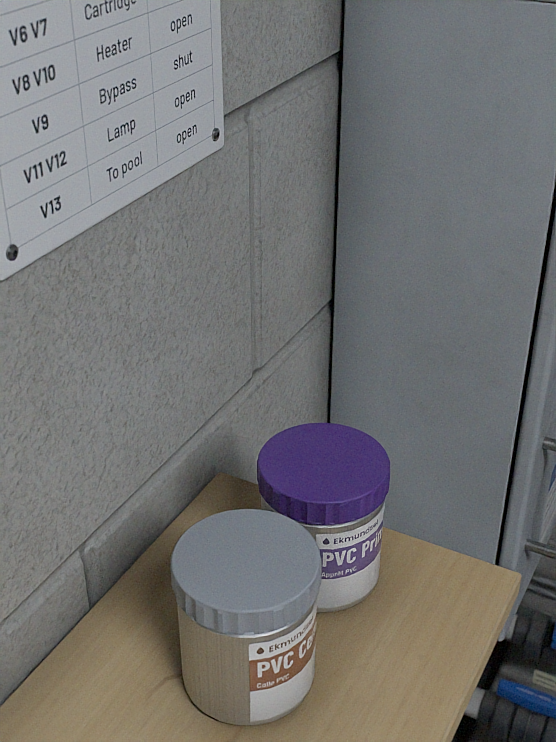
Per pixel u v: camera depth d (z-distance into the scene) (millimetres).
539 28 637
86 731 523
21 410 493
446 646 572
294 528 524
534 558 958
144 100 514
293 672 513
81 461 552
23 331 479
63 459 536
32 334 485
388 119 716
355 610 595
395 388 827
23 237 458
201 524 527
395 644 573
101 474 574
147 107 518
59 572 568
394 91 704
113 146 501
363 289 796
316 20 670
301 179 712
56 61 447
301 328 792
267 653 494
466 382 791
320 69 703
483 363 776
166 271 581
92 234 508
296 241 731
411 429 840
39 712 533
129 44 491
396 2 673
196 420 662
